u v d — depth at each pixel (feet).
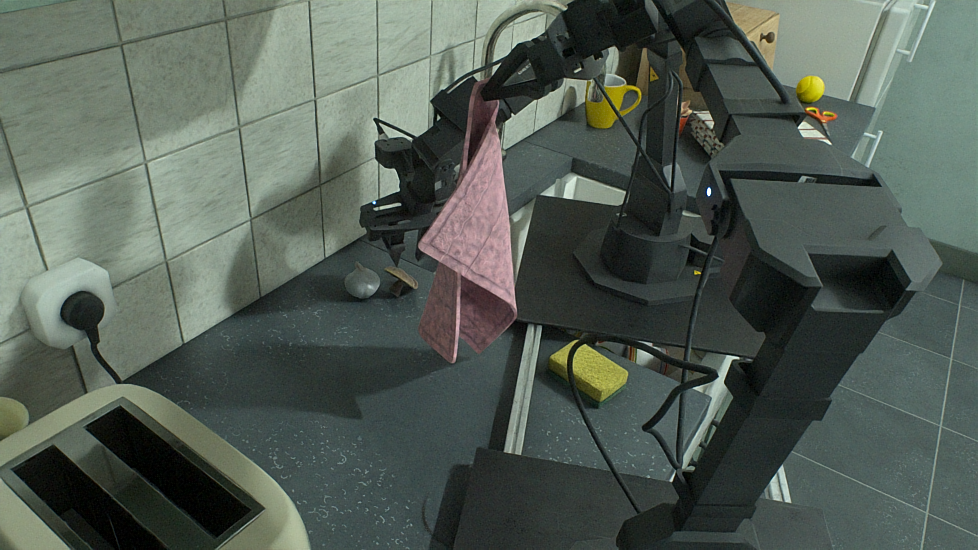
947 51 8.883
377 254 3.860
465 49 4.191
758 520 2.506
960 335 8.775
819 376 1.288
